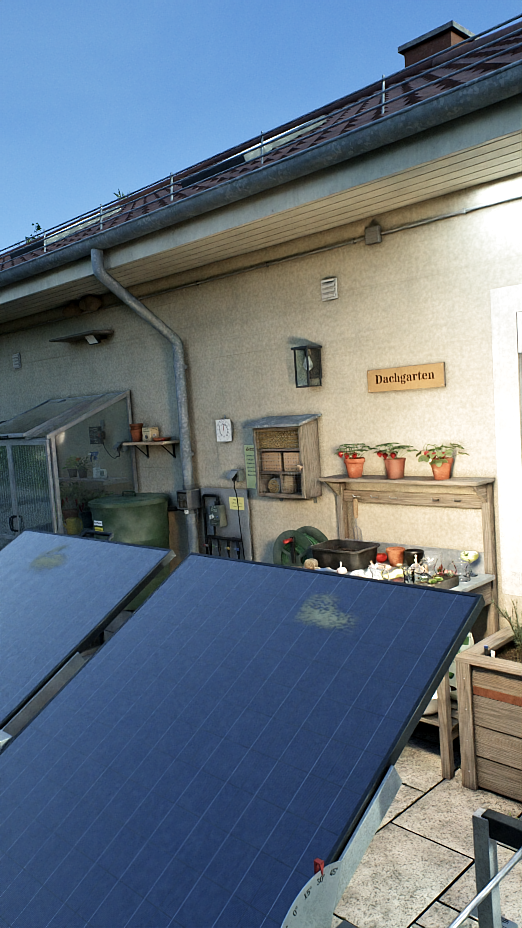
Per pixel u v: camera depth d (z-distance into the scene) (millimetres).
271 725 1726
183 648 2129
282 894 1364
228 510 5145
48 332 6674
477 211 3626
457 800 3263
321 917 1266
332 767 1551
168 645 2174
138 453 5892
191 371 5309
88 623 2480
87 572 2804
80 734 2003
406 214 3908
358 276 4171
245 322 4858
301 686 1791
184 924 1400
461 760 3361
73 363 6433
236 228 4116
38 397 6940
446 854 2892
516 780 3201
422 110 2953
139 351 5729
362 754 1546
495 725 3242
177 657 2105
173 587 2439
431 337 3881
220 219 4035
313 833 1441
